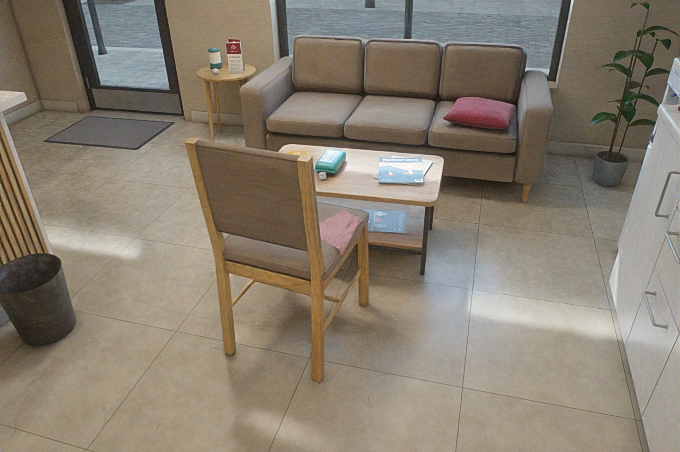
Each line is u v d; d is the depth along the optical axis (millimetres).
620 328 2201
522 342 2148
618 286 2182
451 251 2709
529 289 2435
